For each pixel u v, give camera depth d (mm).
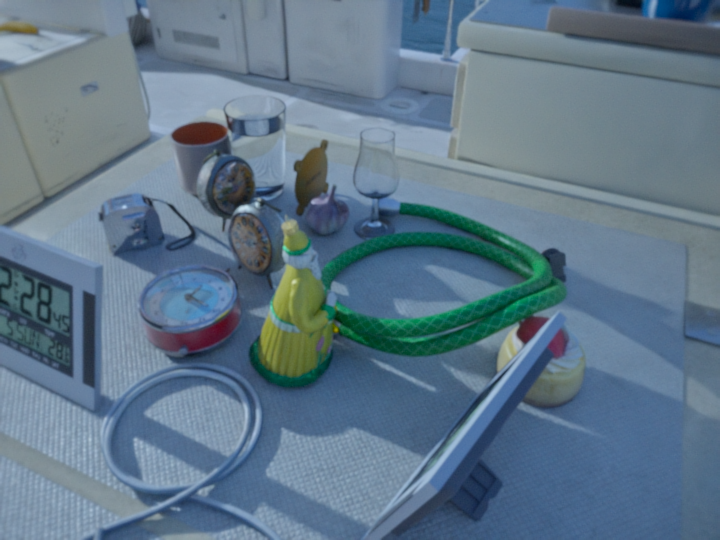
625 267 692
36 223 749
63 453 483
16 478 464
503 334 600
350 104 2719
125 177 845
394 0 2569
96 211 771
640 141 795
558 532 436
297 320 489
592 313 628
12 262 509
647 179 821
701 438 505
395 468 476
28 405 521
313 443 494
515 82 821
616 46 744
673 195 818
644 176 820
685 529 440
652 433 507
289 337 510
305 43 2748
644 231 755
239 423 509
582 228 756
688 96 740
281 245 614
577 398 536
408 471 474
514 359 454
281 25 2776
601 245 727
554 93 807
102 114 2131
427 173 868
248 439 496
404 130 2505
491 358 574
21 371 544
